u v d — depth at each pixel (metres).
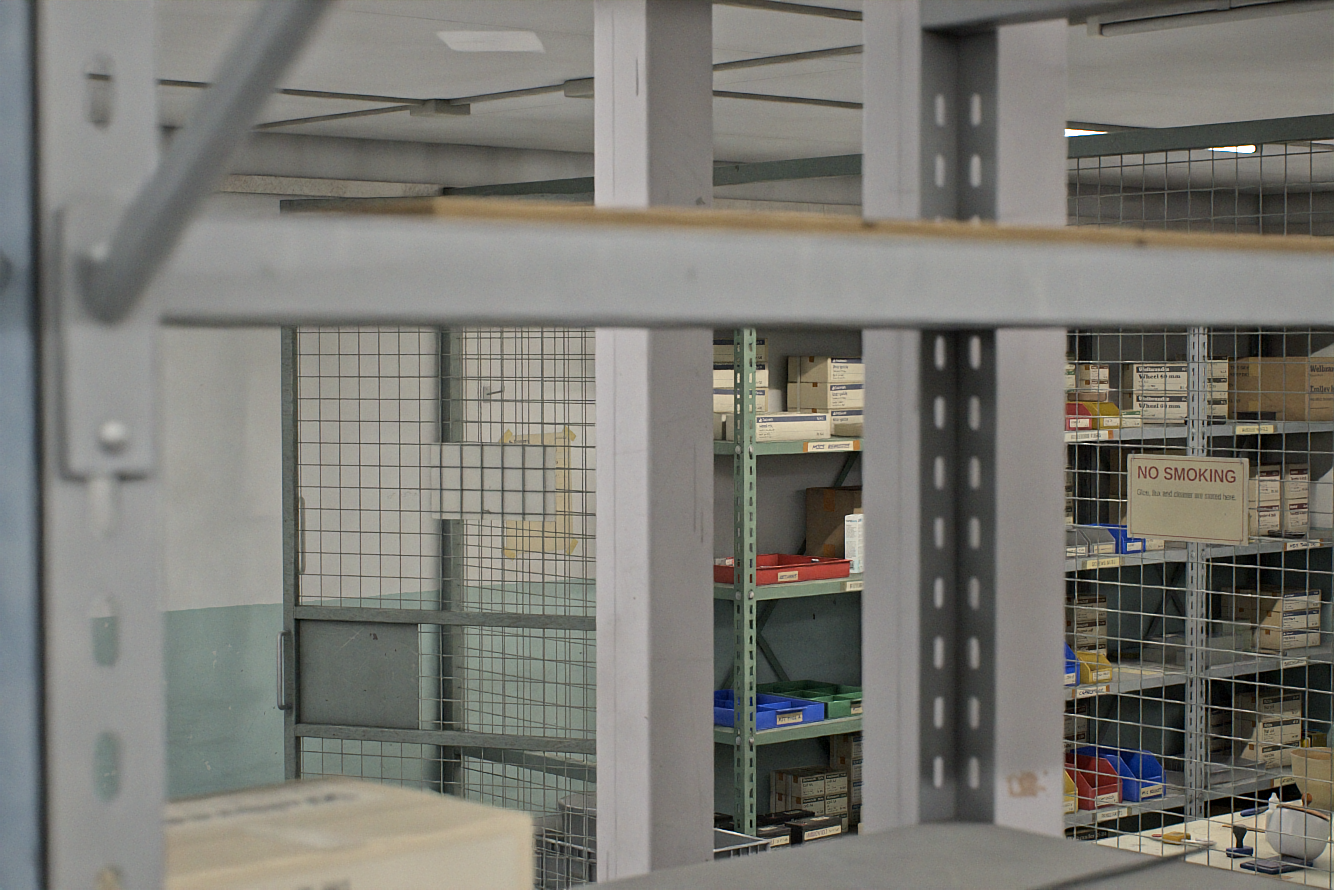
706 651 2.827
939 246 0.916
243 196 5.618
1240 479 4.226
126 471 0.693
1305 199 7.982
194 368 5.549
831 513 6.665
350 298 0.748
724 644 6.623
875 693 1.659
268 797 1.095
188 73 4.421
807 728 6.209
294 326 1.239
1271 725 7.665
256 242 0.726
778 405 6.727
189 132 0.638
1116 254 0.983
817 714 6.278
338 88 4.683
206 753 5.598
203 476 5.572
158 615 0.706
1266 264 1.048
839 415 6.612
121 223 0.671
